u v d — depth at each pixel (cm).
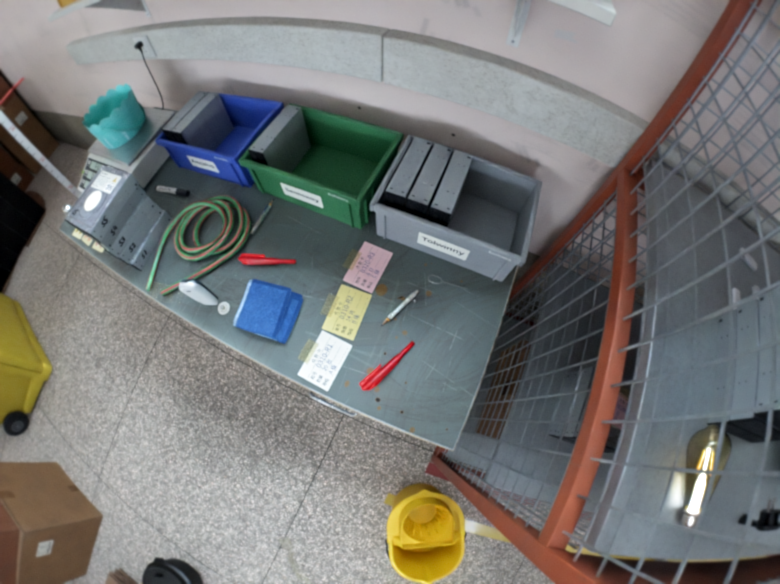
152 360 138.5
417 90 62.7
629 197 47.7
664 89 39.0
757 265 37.5
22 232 160.4
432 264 73.7
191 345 141.8
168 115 80.9
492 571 103.5
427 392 63.6
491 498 57.4
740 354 16.9
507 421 73.7
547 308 83.1
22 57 94.6
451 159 66.1
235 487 118.5
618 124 47.4
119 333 143.2
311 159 84.8
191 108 75.8
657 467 21.5
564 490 33.2
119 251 65.7
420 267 73.4
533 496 65.4
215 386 135.0
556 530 30.0
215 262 72.4
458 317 69.2
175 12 62.2
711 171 26.0
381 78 63.3
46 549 65.0
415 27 52.9
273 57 66.6
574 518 30.3
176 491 115.7
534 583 99.2
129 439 123.2
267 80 80.6
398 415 62.0
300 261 74.2
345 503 117.4
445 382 64.3
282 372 65.1
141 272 73.7
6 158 157.4
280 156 74.9
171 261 74.7
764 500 21.9
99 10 62.2
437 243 68.7
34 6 56.8
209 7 59.5
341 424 129.9
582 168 65.7
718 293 35.6
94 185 59.6
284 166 78.6
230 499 116.2
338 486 120.2
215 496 116.3
